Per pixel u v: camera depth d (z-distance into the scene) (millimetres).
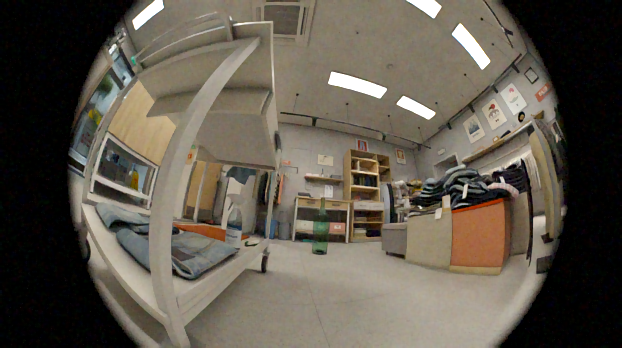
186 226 538
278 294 515
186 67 255
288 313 369
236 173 1060
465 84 1584
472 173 615
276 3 982
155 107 305
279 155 826
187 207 1627
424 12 746
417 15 854
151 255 66
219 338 134
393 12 966
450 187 783
